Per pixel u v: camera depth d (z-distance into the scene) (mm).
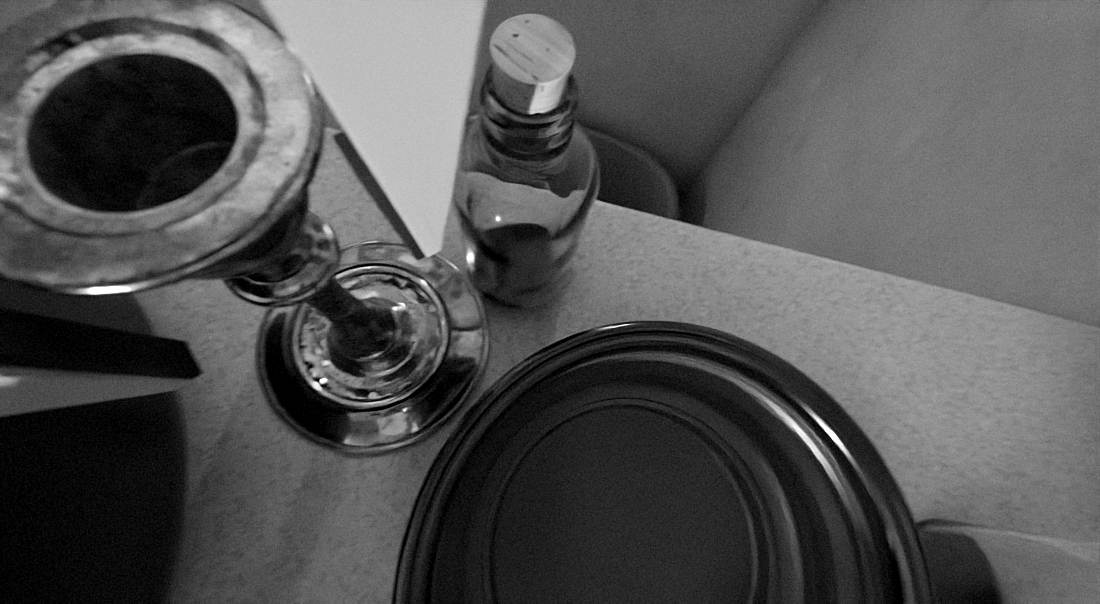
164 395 128
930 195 341
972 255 296
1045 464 183
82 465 97
